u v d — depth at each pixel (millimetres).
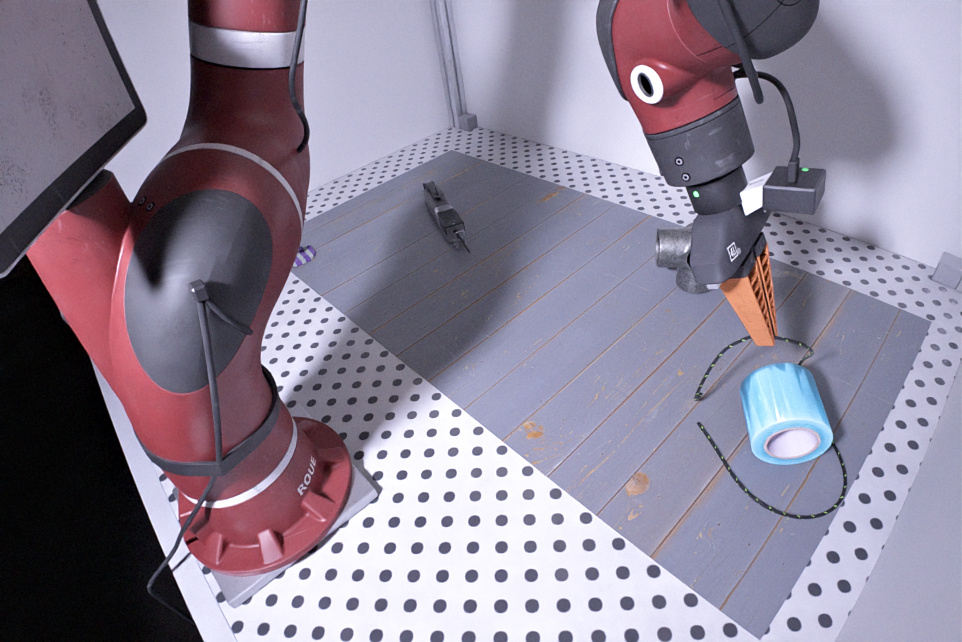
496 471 591
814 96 754
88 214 322
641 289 797
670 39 323
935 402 564
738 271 455
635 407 630
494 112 1335
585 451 593
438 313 821
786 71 766
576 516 536
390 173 1258
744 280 457
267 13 408
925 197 701
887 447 534
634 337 721
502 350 737
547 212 1012
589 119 1121
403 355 758
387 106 1285
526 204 1047
